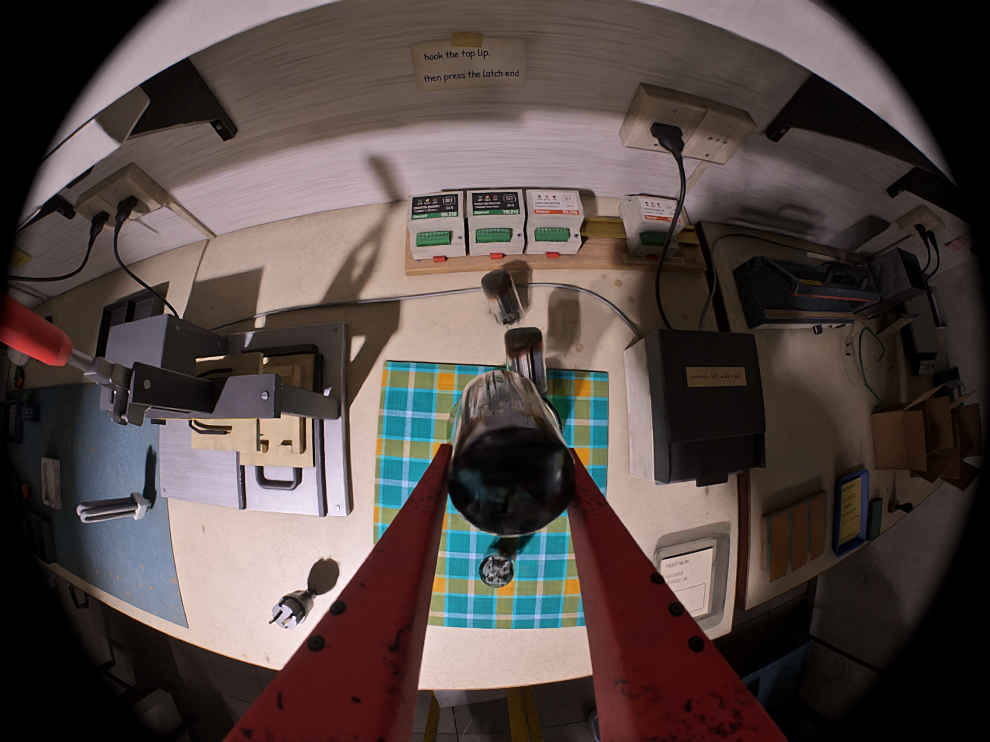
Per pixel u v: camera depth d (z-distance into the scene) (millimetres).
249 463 375
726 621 372
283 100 264
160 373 190
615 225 465
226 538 373
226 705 941
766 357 499
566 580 382
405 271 441
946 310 552
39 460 349
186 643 1005
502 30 227
